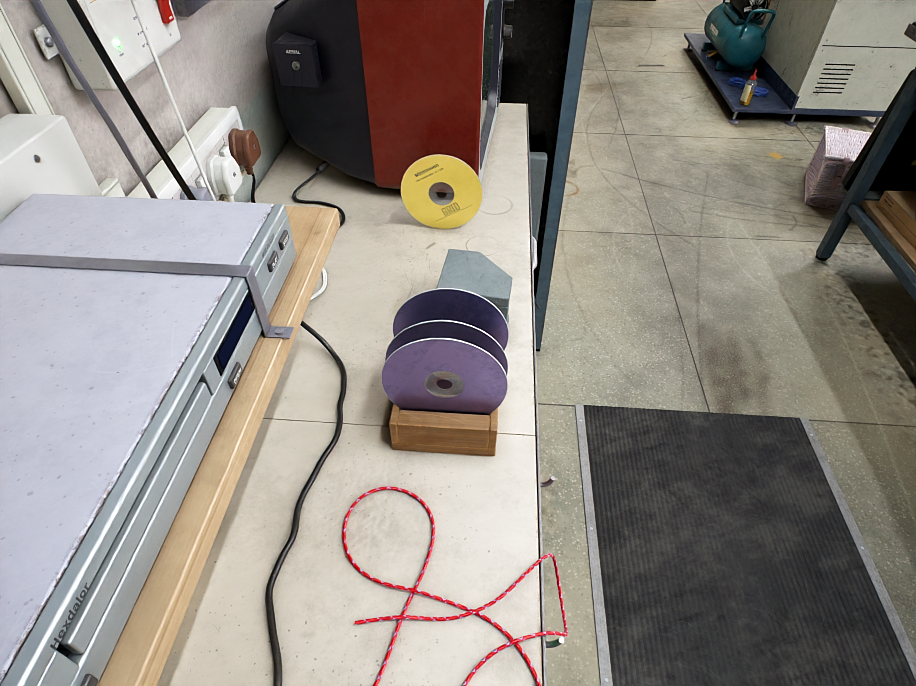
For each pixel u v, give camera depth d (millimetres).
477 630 463
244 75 899
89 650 227
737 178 2613
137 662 245
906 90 1745
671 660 1179
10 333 315
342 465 574
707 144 2856
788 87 2976
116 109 602
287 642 456
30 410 277
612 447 1554
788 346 1838
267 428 606
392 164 890
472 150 855
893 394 1696
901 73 2778
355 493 551
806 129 2983
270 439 596
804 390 1705
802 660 1180
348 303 751
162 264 358
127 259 362
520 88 1329
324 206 921
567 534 1377
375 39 765
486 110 978
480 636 460
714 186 2561
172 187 641
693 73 3547
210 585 488
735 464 1518
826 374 1752
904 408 1658
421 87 801
